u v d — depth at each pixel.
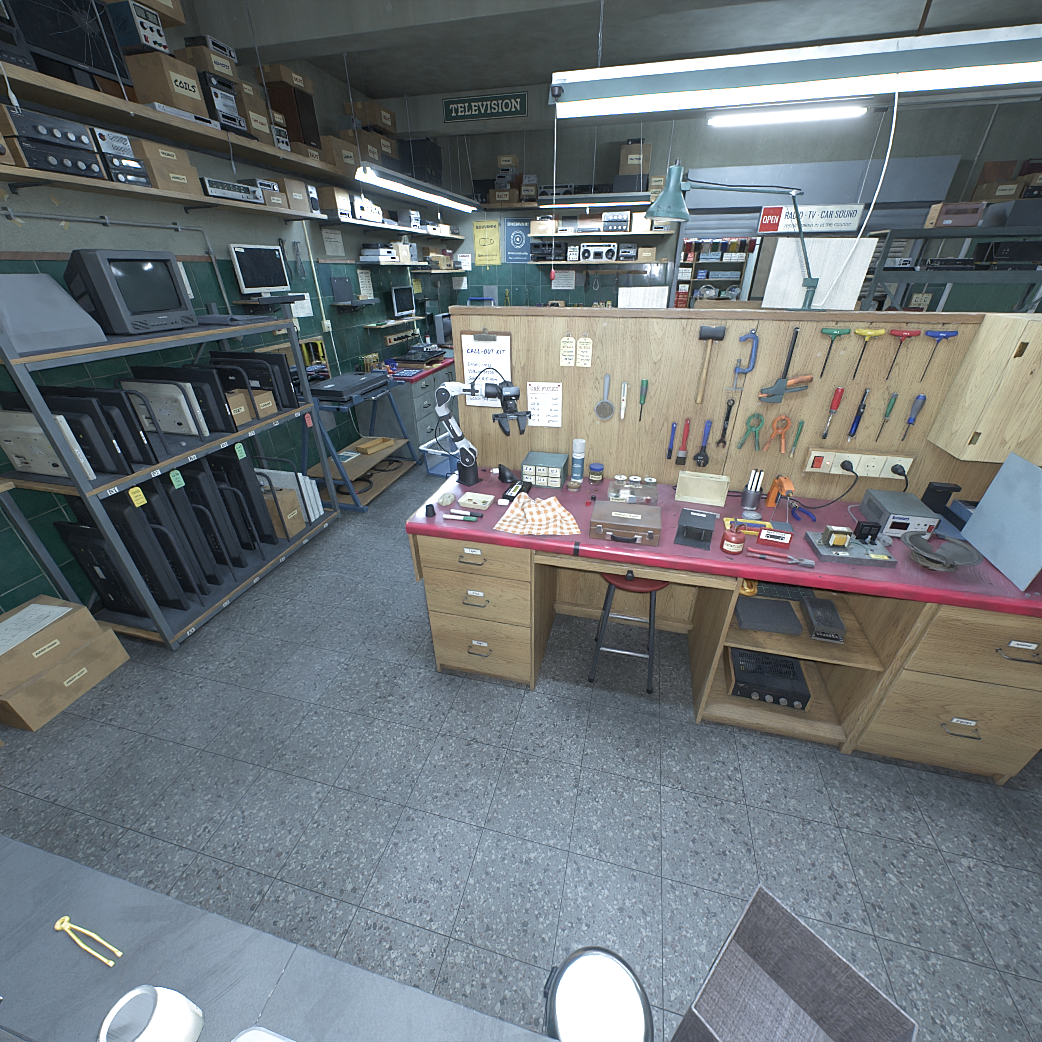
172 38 2.455
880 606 1.618
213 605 2.460
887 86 1.456
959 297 4.926
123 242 2.344
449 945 1.274
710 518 1.565
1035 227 2.875
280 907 1.351
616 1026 0.909
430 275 5.595
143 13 2.053
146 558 2.210
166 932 0.638
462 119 4.044
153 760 1.758
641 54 3.291
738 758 1.752
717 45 3.163
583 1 2.157
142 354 2.496
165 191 2.247
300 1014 0.567
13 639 1.835
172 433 2.453
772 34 3.017
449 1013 0.568
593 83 1.523
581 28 2.927
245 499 2.799
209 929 0.641
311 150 3.178
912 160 4.360
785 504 1.793
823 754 1.765
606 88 1.511
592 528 1.553
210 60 2.359
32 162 1.784
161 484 2.209
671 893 1.376
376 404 4.174
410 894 1.378
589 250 5.327
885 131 4.444
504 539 1.591
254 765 1.738
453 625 1.924
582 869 1.433
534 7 2.207
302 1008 0.572
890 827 1.535
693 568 1.459
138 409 2.395
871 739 1.674
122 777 1.700
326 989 0.587
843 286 1.510
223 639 2.330
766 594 1.901
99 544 2.106
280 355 2.710
